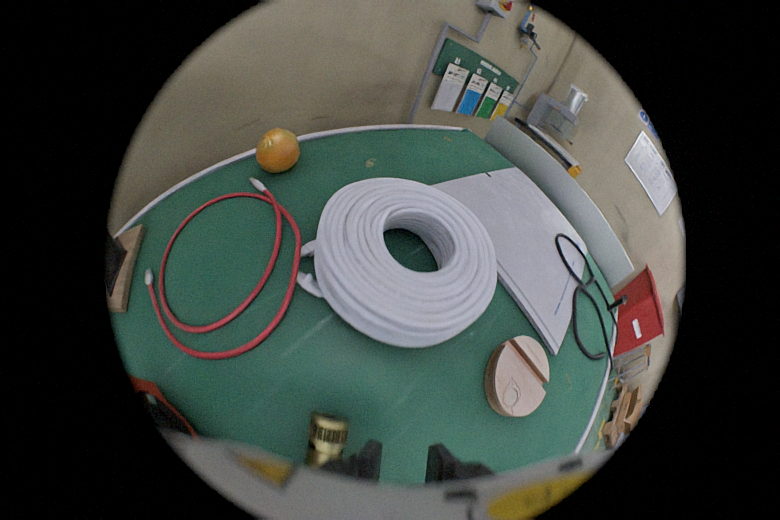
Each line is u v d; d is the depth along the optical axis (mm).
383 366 167
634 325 728
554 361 206
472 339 200
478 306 156
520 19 337
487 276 177
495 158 489
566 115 846
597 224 392
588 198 391
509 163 509
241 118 404
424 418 147
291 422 118
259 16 128
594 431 740
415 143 394
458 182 328
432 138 435
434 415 150
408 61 542
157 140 199
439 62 577
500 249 268
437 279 159
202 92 228
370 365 165
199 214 186
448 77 645
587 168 1155
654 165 446
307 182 258
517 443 138
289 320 166
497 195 348
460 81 689
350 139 344
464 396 165
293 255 199
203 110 278
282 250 198
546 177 485
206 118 308
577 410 166
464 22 394
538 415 160
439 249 228
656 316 507
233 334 141
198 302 140
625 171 802
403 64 549
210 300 146
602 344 249
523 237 303
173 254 148
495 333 210
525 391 159
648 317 591
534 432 147
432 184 322
